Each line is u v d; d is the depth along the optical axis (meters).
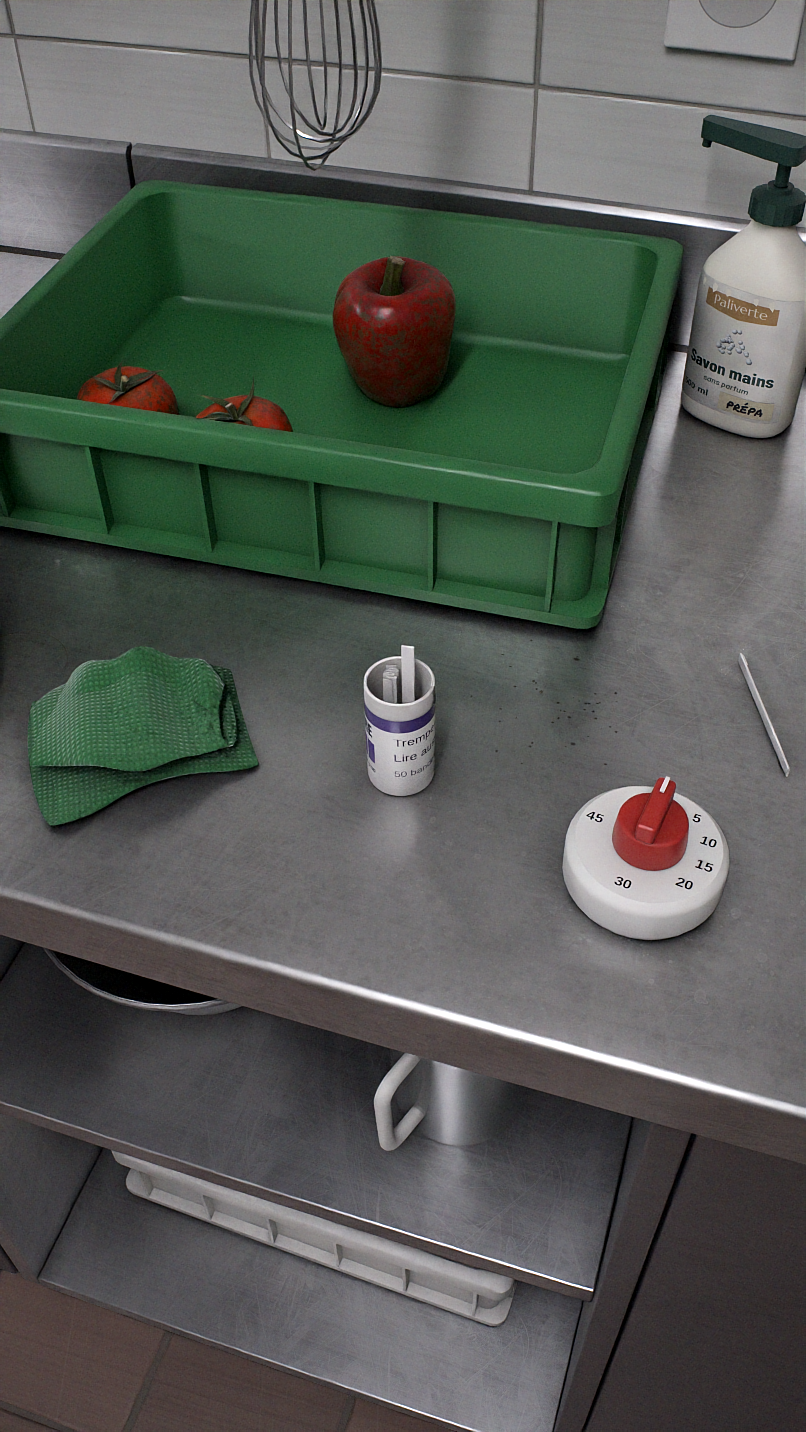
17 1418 1.243
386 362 0.813
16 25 0.920
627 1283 0.750
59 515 0.770
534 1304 1.175
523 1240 0.855
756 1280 0.692
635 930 0.563
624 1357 0.844
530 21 0.810
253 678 0.692
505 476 0.651
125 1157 1.177
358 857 0.607
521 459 0.815
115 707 0.638
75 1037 0.966
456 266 0.881
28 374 0.794
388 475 0.669
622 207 0.870
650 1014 0.546
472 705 0.677
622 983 0.557
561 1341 1.152
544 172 0.879
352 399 0.866
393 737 0.600
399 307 0.791
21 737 0.663
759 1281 0.691
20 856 0.609
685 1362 0.816
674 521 0.785
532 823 0.620
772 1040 0.537
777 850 0.607
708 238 0.862
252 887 0.595
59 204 1.004
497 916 0.583
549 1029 0.542
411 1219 0.866
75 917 0.588
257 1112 0.922
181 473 0.721
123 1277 1.196
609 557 0.703
